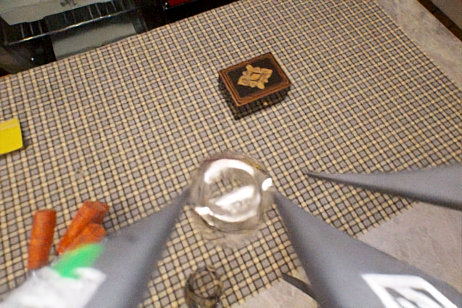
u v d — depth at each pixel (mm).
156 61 653
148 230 108
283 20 713
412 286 70
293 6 734
